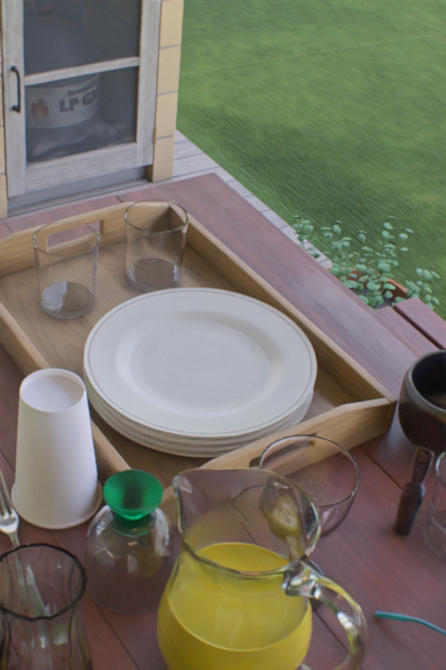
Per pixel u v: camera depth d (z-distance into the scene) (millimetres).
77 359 1160
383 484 1052
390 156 3243
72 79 2748
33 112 2641
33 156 2719
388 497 1037
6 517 972
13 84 2548
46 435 911
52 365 1148
